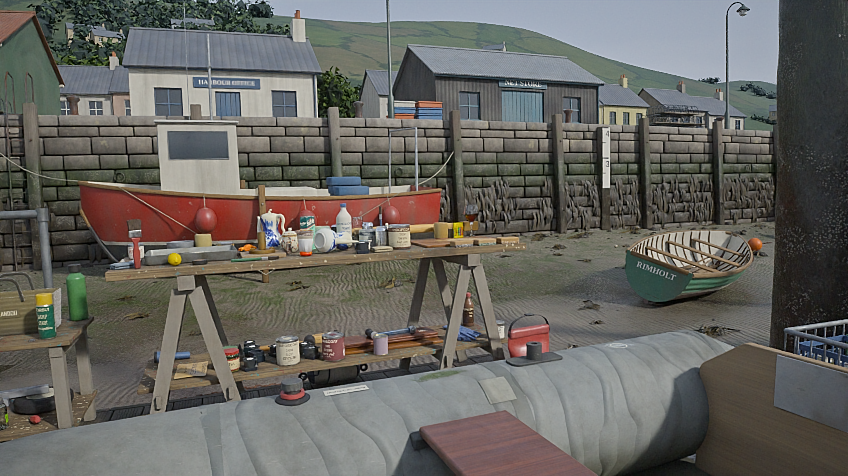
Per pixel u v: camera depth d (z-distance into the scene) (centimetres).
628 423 129.4
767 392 123.0
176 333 226.2
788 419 118.2
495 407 120.9
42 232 254.2
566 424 123.7
